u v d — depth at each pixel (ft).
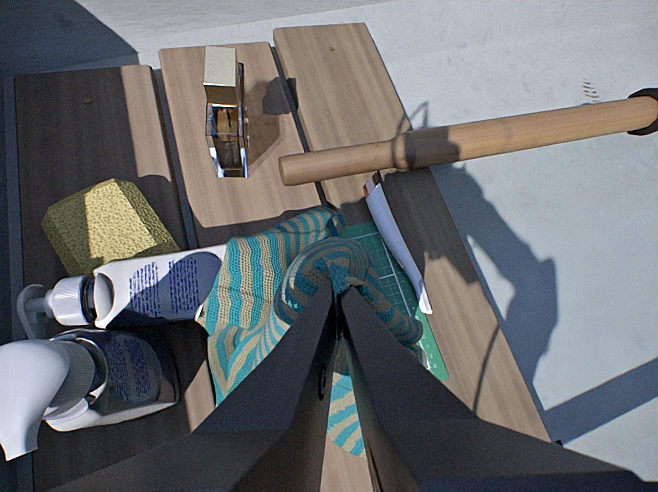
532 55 2.362
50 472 0.865
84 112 1.221
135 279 0.818
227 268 0.816
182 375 0.992
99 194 0.981
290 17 1.638
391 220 1.216
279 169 1.228
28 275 1.009
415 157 1.271
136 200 1.012
